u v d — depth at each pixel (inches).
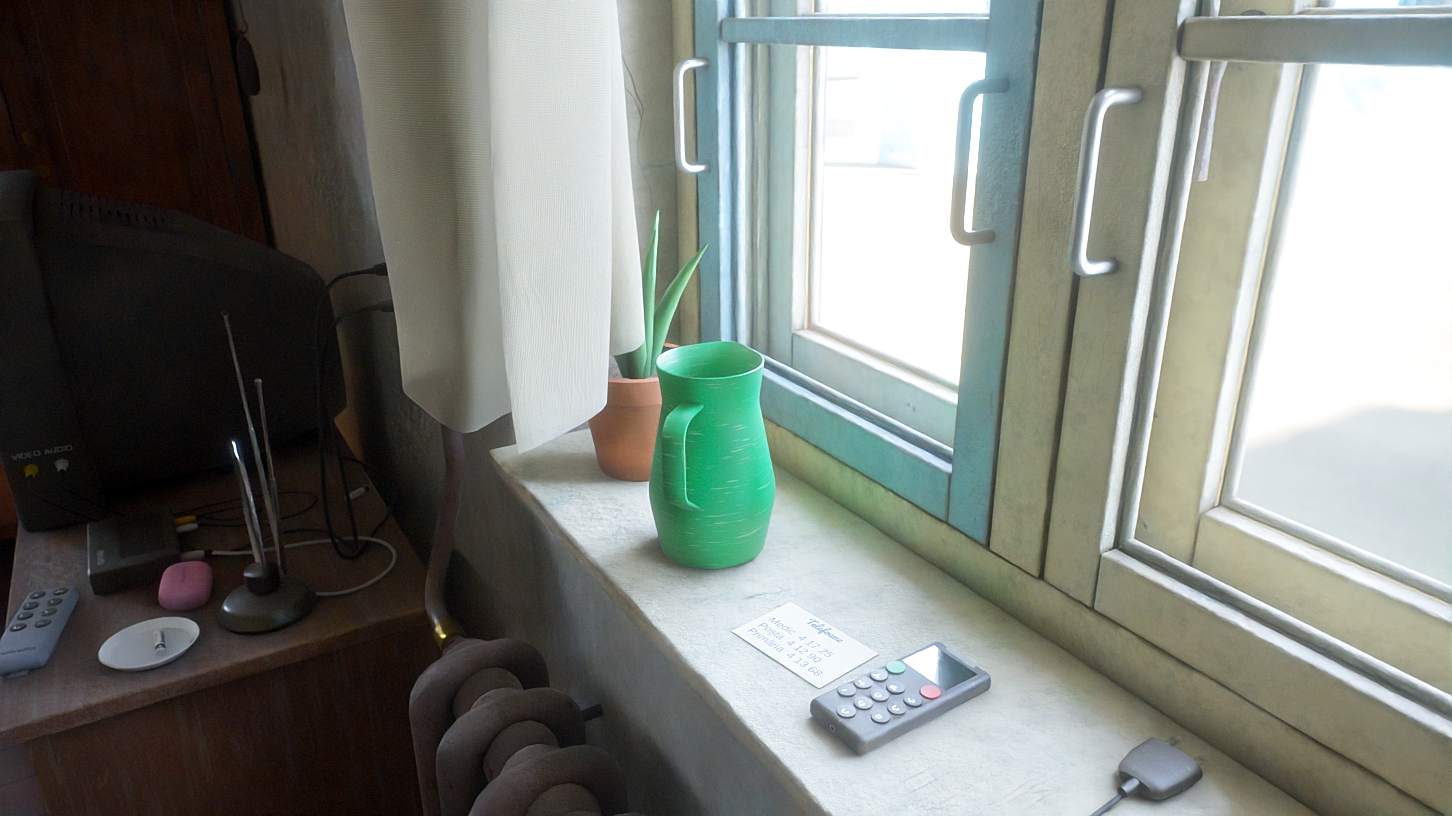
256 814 48.75
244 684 46.41
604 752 34.58
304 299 62.79
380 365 67.44
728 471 31.34
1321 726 22.41
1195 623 24.70
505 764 34.75
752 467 31.77
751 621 29.88
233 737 46.95
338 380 65.89
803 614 30.20
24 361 53.06
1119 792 23.06
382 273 48.58
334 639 47.09
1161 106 22.78
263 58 85.59
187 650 45.92
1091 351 25.78
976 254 28.62
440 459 57.47
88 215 56.87
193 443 59.62
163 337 56.87
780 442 39.95
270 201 100.60
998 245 27.83
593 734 42.52
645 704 36.35
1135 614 26.25
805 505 36.91
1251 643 23.49
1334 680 21.94
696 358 33.45
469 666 38.70
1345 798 22.24
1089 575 27.32
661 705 35.00
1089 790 23.44
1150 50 22.74
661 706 35.02
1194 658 24.94
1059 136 25.32
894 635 29.23
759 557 33.44
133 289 55.45
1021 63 25.94
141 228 57.60
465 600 58.99
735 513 31.69
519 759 34.27
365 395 75.08
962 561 31.76
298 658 46.49
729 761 30.95
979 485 30.40
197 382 58.63
